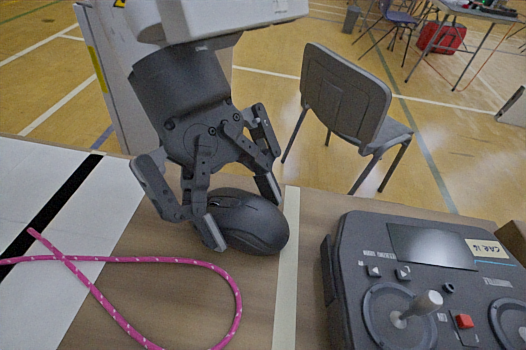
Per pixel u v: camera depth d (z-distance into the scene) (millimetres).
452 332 191
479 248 244
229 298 230
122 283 228
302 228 289
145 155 196
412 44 3848
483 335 192
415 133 2227
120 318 206
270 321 222
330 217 304
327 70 1097
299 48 3208
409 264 224
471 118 2530
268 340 212
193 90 197
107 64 1084
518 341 192
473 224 323
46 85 2050
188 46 194
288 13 155
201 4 117
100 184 295
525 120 2488
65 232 252
